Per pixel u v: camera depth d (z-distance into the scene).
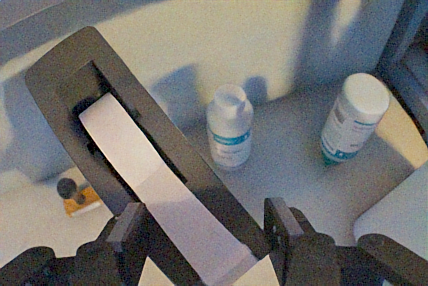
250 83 0.432
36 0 0.077
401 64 0.476
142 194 0.134
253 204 0.411
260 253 0.104
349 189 0.411
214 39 0.338
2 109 0.296
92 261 0.077
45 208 0.420
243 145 0.375
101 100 0.141
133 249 0.101
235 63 0.386
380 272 0.069
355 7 0.361
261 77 0.429
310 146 0.449
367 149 0.440
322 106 0.483
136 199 0.157
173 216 0.124
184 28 0.310
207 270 0.103
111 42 0.290
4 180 0.404
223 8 0.304
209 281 0.101
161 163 0.139
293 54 0.408
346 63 0.472
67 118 0.148
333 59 0.450
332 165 0.431
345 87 0.288
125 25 0.279
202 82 0.395
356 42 0.430
